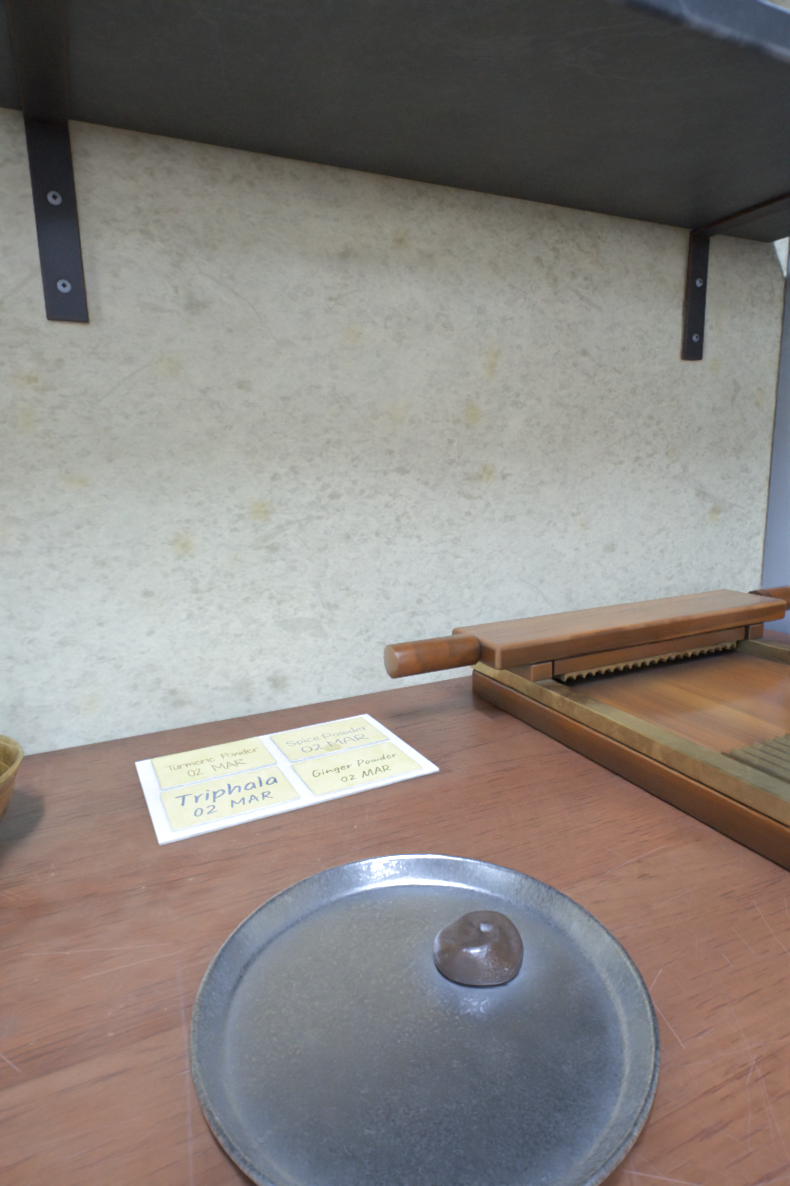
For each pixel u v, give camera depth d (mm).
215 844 333
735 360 676
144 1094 201
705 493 688
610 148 450
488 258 539
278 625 512
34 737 451
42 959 257
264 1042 216
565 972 242
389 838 335
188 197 438
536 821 348
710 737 394
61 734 458
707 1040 215
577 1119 188
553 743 443
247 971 246
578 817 351
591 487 622
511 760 419
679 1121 189
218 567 485
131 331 436
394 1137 184
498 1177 173
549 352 578
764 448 715
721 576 719
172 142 429
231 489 480
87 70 349
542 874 303
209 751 435
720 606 549
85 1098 200
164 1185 175
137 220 427
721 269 648
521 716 479
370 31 323
